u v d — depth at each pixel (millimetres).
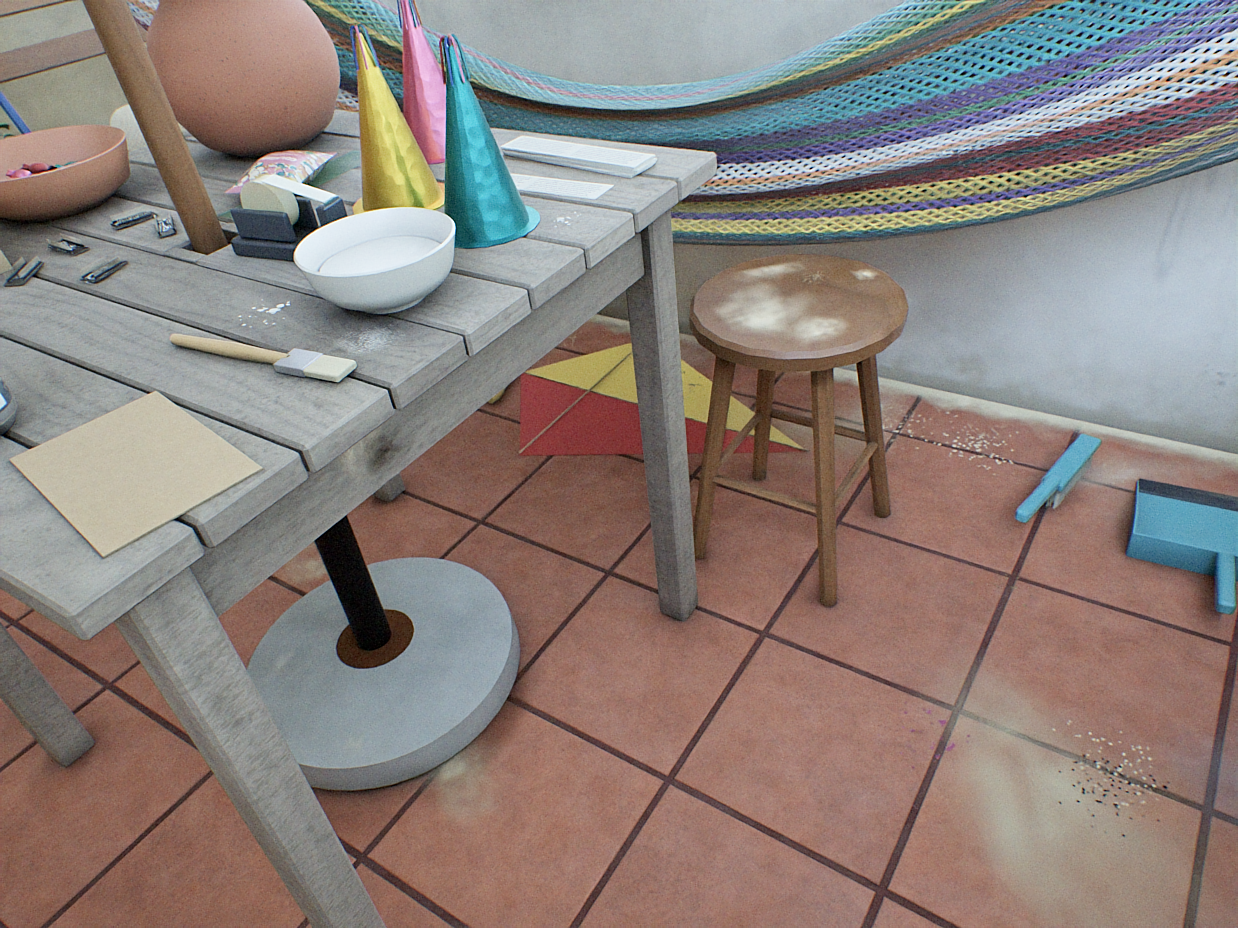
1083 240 1549
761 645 1382
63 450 663
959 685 1288
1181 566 1414
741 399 1915
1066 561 1453
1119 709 1233
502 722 1321
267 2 1079
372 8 1574
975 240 1649
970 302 1721
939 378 1850
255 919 1131
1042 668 1297
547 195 972
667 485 1264
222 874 1184
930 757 1204
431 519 1709
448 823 1203
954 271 1704
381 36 1556
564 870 1134
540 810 1203
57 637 1568
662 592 1419
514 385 2059
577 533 1632
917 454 1706
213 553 663
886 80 1275
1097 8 1149
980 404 1807
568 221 910
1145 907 1032
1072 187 1223
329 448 656
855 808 1158
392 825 1212
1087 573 1429
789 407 1877
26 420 707
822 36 1596
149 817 1264
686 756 1245
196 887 1174
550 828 1181
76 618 531
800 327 1224
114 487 619
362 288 737
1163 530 1480
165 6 1072
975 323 1740
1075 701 1249
